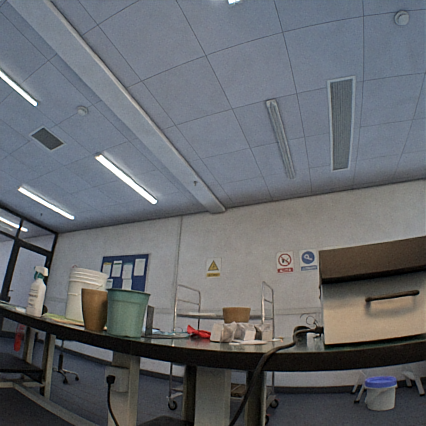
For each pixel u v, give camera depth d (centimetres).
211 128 247.9
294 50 164.1
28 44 153.0
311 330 59.8
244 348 62.8
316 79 185.2
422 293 47.9
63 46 154.7
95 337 71.7
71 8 133.0
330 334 53.8
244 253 363.1
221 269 366.5
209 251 387.2
